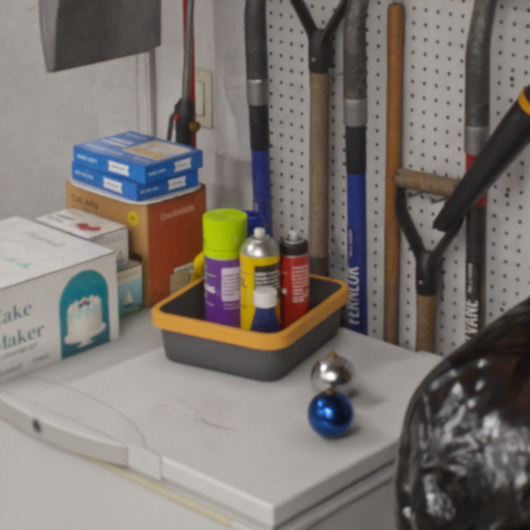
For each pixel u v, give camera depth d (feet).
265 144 9.291
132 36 9.314
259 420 7.621
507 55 8.283
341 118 9.172
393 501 5.298
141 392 7.933
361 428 7.535
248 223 8.350
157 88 10.330
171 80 10.221
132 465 7.405
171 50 10.162
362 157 8.787
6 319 7.987
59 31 8.870
